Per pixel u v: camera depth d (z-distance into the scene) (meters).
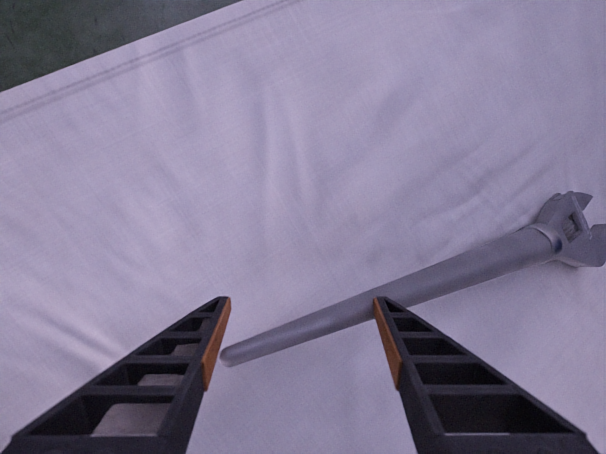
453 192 0.210
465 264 0.177
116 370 0.106
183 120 0.157
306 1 0.179
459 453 0.079
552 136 0.240
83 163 0.143
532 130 0.234
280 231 0.172
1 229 0.134
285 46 0.175
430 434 0.086
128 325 0.148
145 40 0.152
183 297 0.156
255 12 0.170
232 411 0.162
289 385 0.172
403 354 0.113
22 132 0.136
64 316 0.140
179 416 0.091
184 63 0.158
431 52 0.206
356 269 0.186
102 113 0.146
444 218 0.207
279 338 0.133
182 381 0.100
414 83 0.201
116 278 0.147
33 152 0.138
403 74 0.199
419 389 0.098
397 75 0.197
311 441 0.175
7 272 0.134
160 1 0.931
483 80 0.220
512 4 0.230
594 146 0.256
